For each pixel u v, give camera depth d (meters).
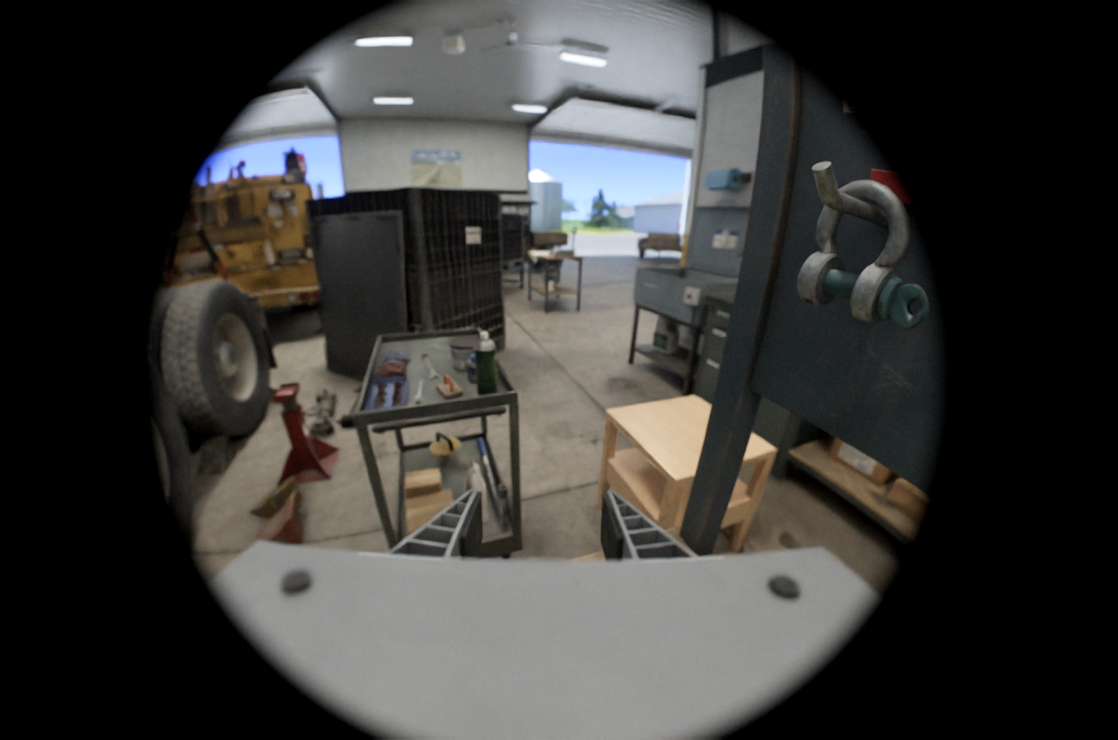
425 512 1.368
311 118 11.014
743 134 2.536
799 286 0.256
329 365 3.238
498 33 6.907
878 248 0.239
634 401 2.789
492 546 1.284
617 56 8.050
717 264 2.965
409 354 1.433
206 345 1.745
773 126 0.295
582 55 7.797
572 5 5.734
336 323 3.042
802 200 0.294
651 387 3.032
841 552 1.420
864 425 0.268
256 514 1.575
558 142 15.427
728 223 2.816
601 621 0.058
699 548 0.490
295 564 0.068
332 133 12.402
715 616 0.058
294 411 1.769
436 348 1.500
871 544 1.434
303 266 3.908
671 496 1.145
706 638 0.054
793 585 0.062
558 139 15.284
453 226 2.854
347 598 0.060
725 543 1.522
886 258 0.200
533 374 3.251
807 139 0.275
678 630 0.056
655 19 5.997
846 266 0.267
